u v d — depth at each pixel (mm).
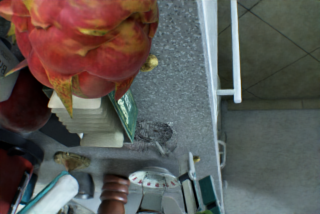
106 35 168
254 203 1643
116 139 383
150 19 190
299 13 1332
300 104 1875
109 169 671
